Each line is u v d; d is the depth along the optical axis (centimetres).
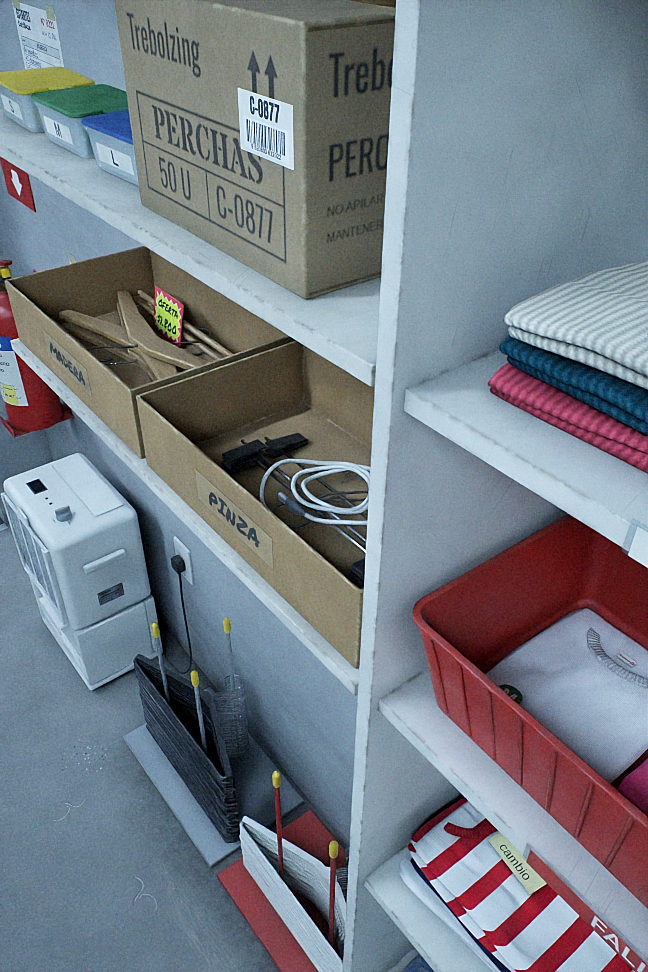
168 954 167.8
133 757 205.2
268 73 58.3
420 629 67.0
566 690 74.4
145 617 217.9
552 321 47.7
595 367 46.4
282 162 60.9
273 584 89.5
